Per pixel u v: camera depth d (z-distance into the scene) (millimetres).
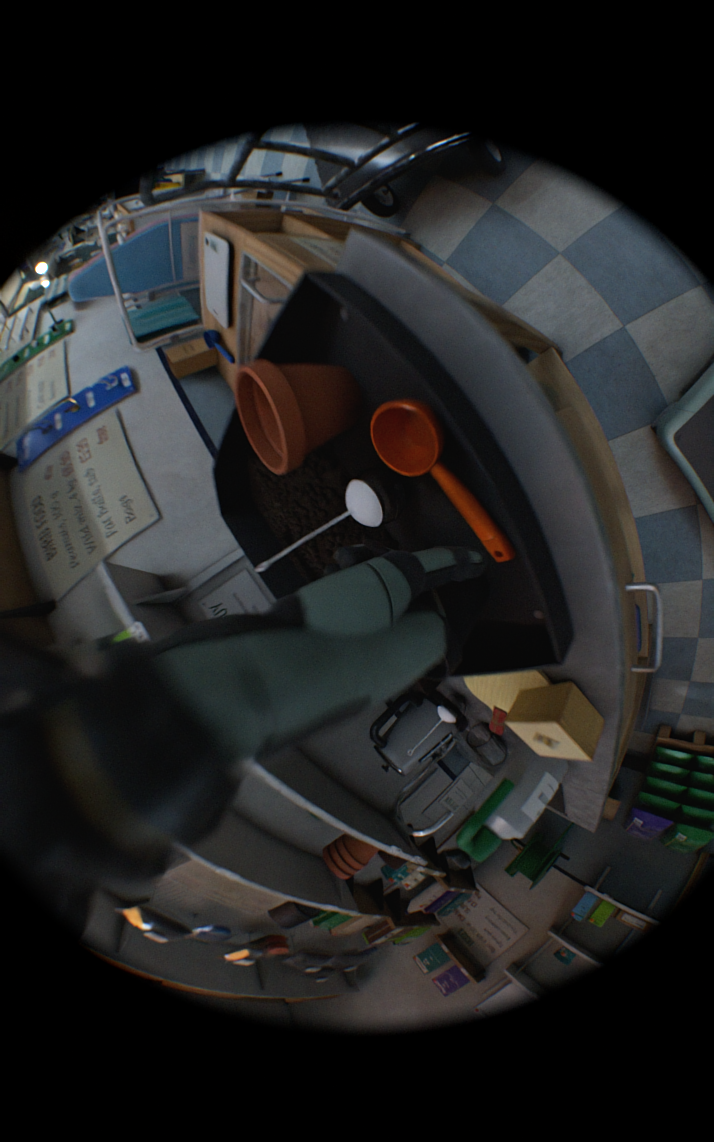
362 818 477
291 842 512
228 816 431
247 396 187
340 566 125
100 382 351
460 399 125
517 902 463
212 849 288
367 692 67
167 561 496
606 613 129
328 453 291
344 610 67
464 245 300
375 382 172
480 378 115
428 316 104
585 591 139
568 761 246
